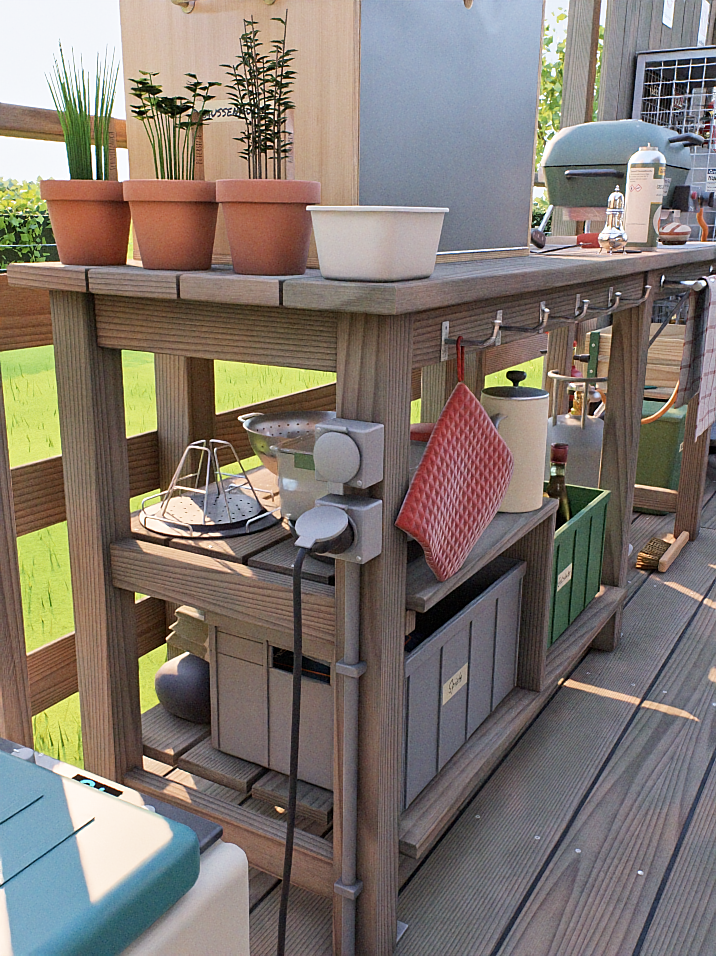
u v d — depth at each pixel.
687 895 1.288
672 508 2.713
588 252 1.785
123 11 1.182
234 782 1.274
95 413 1.166
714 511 2.970
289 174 1.025
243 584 1.119
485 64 1.335
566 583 1.687
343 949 1.125
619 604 1.896
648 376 3.181
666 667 1.935
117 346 1.133
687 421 2.622
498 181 1.436
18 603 1.131
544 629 1.482
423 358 1.025
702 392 2.001
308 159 1.098
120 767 1.305
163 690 1.393
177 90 1.169
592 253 1.715
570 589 1.715
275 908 1.251
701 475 2.637
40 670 1.398
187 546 1.219
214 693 1.297
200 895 0.791
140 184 1.016
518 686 1.529
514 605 1.453
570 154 2.183
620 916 1.248
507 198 1.476
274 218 0.964
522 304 1.261
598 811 1.464
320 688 1.204
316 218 0.910
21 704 1.159
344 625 1.037
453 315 1.076
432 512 1.031
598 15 3.310
